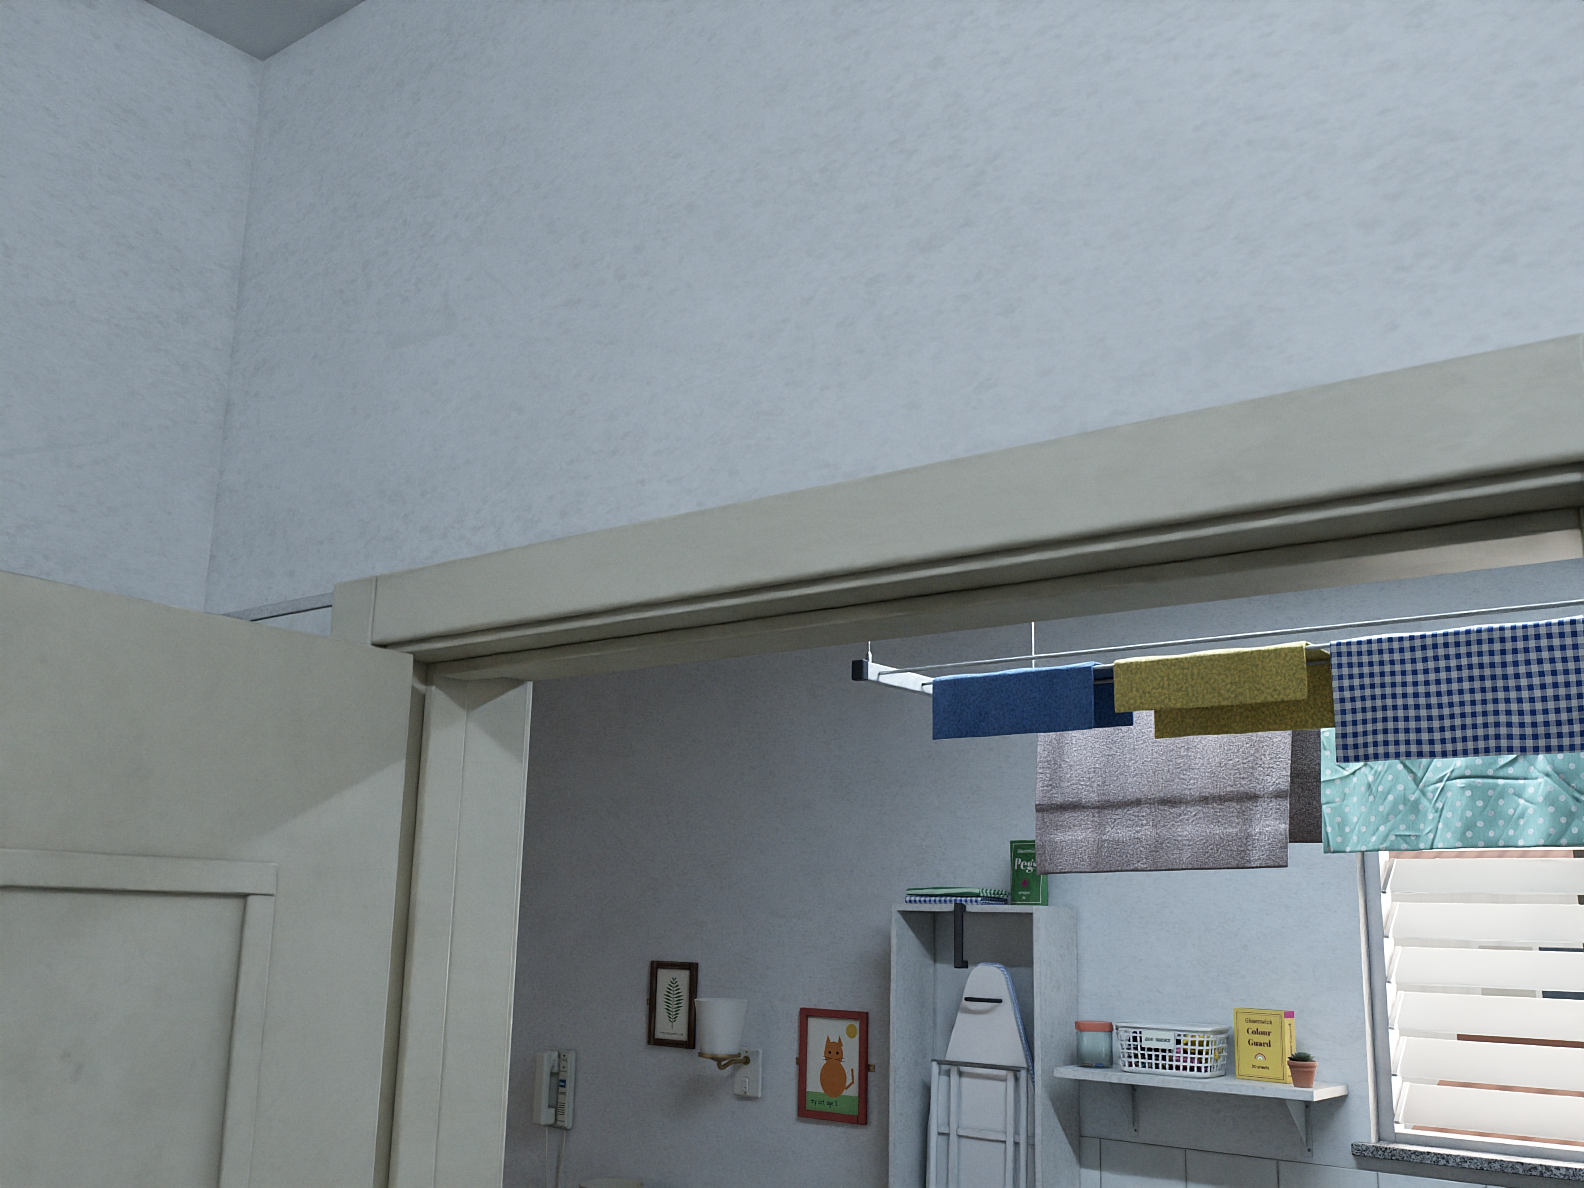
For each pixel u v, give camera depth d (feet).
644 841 14.231
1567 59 2.315
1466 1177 9.324
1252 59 2.657
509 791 4.172
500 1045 4.049
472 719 4.098
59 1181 2.928
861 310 3.127
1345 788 6.590
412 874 3.877
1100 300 2.766
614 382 3.575
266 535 4.427
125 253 4.507
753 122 3.433
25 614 2.983
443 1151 3.867
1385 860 10.226
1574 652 5.446
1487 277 2.332
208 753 3.291
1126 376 2.703
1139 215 2.746
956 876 12.012
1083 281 2.797
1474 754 5.583
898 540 2.874
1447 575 10.039
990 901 11.390
